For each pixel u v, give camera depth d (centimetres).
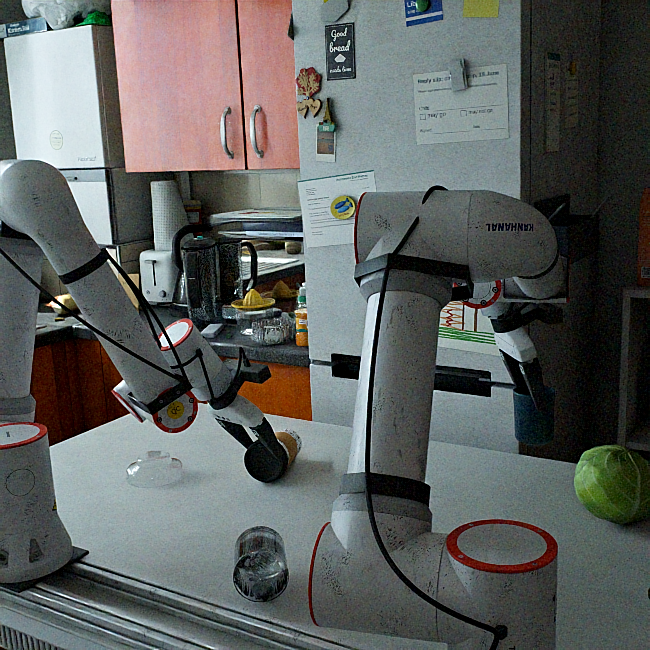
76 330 263.7
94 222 287.3
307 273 208.3
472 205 102.3
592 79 212.9
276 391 229.6
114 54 278.7
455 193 104.8
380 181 192.5
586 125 211.5
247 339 235.8
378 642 116.3
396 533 92.2
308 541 146.3
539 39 177.5
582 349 224.8
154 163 270.2
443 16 176.6
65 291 303.8
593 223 195.6
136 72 266.4
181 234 264.7
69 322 268.9
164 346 152.0
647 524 146.7
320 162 199.8
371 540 91.9
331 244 202.8
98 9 275.0
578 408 226.2
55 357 262.7
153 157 269.9
